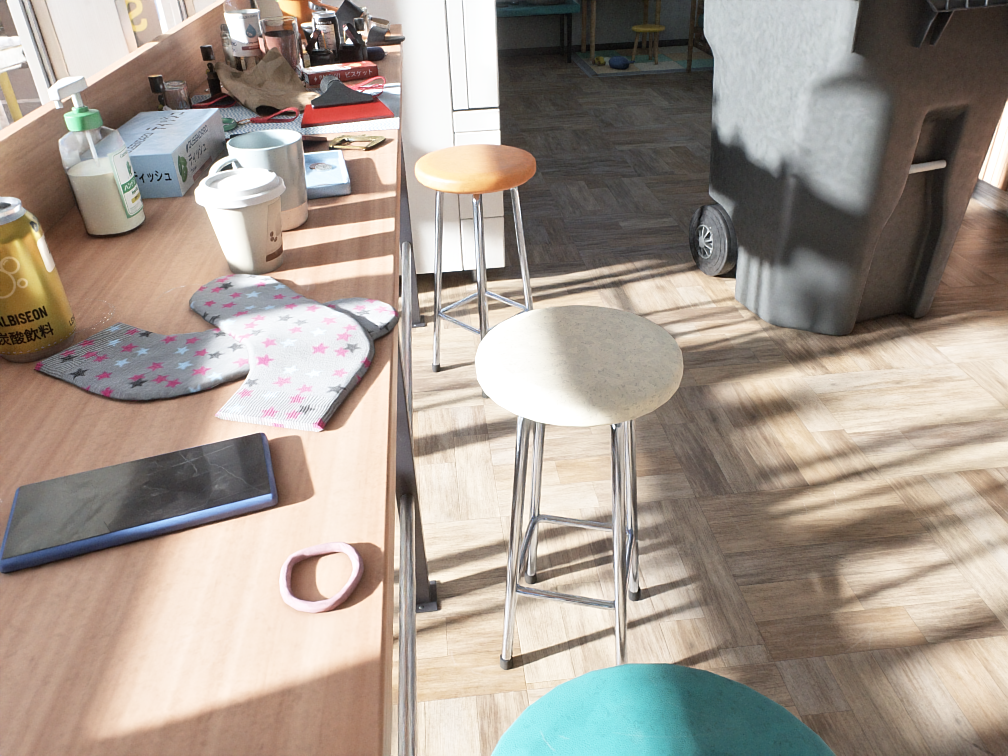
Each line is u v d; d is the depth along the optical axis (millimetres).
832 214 2187
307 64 1677
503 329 1215
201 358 617
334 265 779
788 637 1463
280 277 760
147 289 748
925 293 2403
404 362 1796
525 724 647
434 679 1414
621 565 1244
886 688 1365
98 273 784
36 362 636
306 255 803
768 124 2217
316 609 401
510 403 1076
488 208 2629
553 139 4349
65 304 643
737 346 2371
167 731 350
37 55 1308
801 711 1333
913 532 1682
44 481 489
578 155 4079
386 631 397
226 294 716
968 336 2370
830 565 1611
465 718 1346
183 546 449
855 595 1542
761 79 2197
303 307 673
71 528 451
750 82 2247
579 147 4200
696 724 636
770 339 2399
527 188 3668
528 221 3310
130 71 1184
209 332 654
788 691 1367
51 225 899
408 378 1737
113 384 591
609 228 3210
